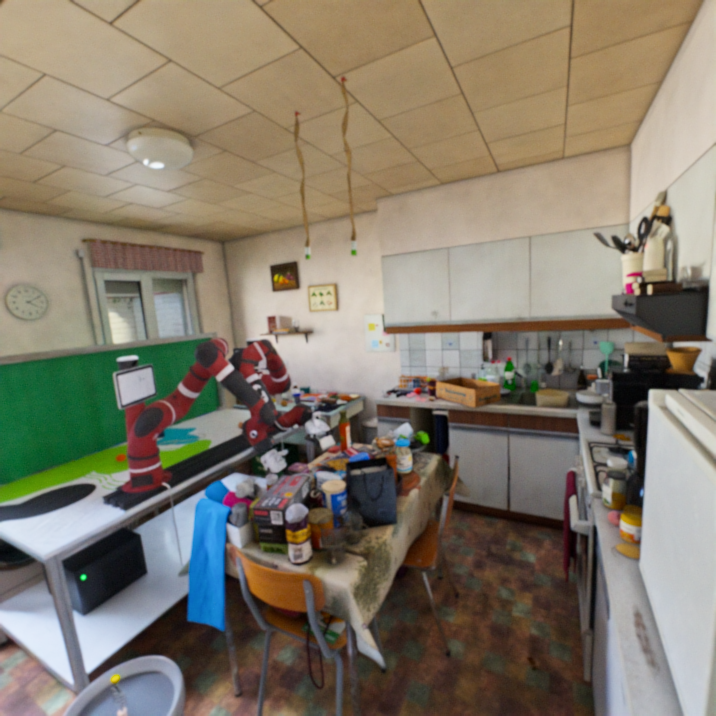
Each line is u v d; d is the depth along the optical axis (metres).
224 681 1.640
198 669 1.704
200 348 1.611
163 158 1.719
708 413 0.705
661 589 0.778
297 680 1.625
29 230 2.688
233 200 2.778
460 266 2.776
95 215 2.890
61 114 1.476
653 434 0.868
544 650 1.682
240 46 1.178
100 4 0.976
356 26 1.129
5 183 2.119
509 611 1.911
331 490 1.402
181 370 2.891
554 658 1.640
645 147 1.862
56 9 0.979
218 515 1.404
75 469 2.079
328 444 1.702
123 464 2.108
